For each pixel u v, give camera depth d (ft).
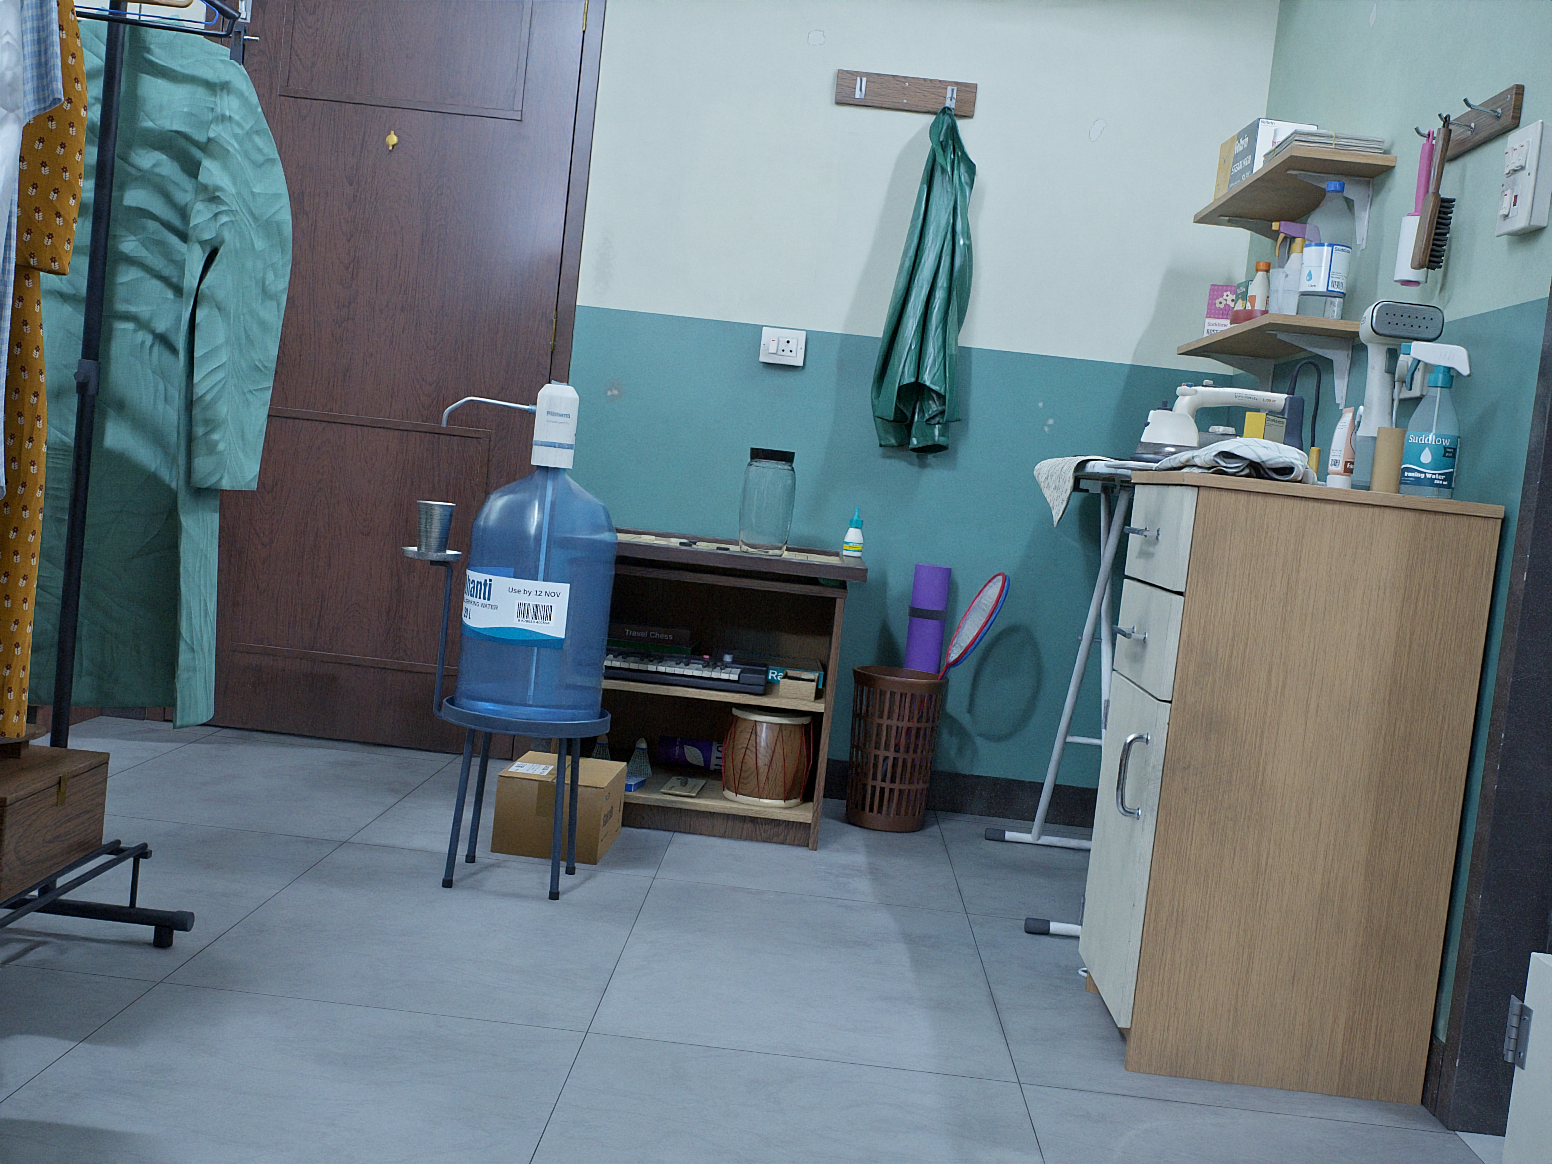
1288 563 7.747
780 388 13.643
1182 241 13.468
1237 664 7.784
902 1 13.415
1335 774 7.803
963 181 13.220
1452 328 8.735
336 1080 6.779
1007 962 9.549
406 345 13.708
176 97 8.187
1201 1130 7.268
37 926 8.309
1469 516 7.708
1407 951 7.846
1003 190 13.486
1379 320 8.291
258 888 9.394
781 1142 6.643
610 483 13.736
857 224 13.539
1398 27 10.205
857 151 13.502
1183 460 7.992
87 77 8.191
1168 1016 7.900
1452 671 7.756
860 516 13.690
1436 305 9.011
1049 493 11.056
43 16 5.777
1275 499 7.730
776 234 13.564
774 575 11.986
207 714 8.452
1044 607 13.691
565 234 13.610
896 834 12.692
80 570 8.117
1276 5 13.327
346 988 7.894
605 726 9.984
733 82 13.497
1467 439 8.359
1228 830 7.835
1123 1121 7.274
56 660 8.145
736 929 9.619
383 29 13.549
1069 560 13.661
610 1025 7.781
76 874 9.280
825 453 13.666
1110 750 8.880
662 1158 6.369
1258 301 11.817
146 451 8.307
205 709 8.427
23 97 5.668
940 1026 8.286
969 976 9.193
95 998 7.405
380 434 13.761
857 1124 6.914
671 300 13.624
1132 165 13.442
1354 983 7.863
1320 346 10.451
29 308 6.048
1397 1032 7.872
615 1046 7.513
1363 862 7.825
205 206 8.005
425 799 12.128
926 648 13.355
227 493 13.832
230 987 7.734
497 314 13.669
